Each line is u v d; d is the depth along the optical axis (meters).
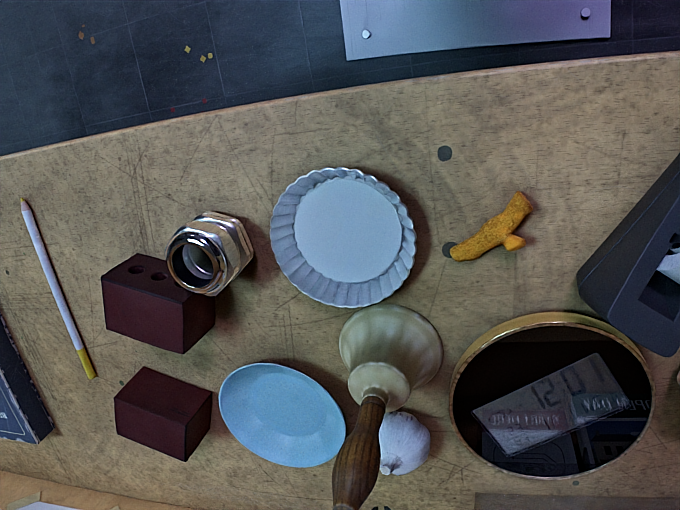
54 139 1.307
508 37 0.918
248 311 0.401
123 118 1.224
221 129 0.340
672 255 0.253
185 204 0.374
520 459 0.366
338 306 0.354
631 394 0.319
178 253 0.342
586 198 0.296
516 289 0.334
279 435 0.446
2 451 0.620
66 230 0.417
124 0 1.089
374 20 0.968
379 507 0.462
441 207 0.324
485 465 0.406
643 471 0.369
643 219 0.265
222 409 0.429
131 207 0.388
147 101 1.187
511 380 0.339
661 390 0.336
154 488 0.549
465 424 0.365
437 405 0.392
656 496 0.376
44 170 0.396
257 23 1.041
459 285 0.344
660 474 0.366
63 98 1.244
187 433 0.416
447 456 0.412
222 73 1.109
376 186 0.322
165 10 1.077
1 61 1.245
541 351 0.324
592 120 0.277
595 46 0.892
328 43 1.023
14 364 0.504
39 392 0.532
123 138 0.363
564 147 0.287
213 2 1.043
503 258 0.327
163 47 1.117
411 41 0.968
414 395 0.394
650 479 0.370
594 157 0.285
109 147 0.370
